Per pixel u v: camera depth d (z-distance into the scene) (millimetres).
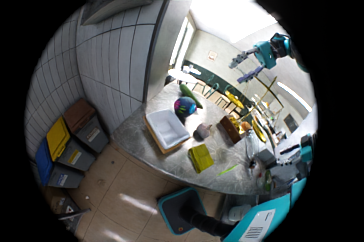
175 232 358
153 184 867
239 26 574
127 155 1000
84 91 567
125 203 599
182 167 210
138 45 176
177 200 628
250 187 190
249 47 1196
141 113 288
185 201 632
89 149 815
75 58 248
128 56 211
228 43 2107
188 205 604
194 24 1732
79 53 221
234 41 1522
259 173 247
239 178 216
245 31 578
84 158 535
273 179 261
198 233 434
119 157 943
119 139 207
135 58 212
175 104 282
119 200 596
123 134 220
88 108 509
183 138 212
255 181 211
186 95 413
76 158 415
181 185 939
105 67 272
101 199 498
